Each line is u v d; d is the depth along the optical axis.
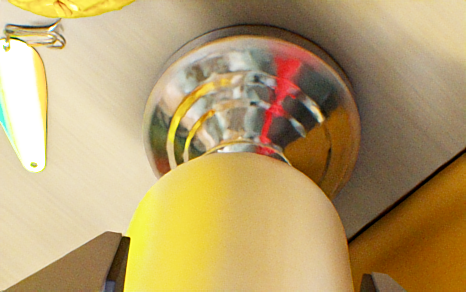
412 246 0.386
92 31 0.392
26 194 0.429
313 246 0.296
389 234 0.403
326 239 0.306
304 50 0.378
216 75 0.379
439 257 0.368
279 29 0.383
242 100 0.375
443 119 0.395
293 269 0.280
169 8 0.385
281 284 0.272
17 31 0.395
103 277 0.233
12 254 0.444
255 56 0.376
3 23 0.394
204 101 0.379
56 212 0.432
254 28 0.381
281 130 0.374
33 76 0.401
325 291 0.282
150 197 0.324
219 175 0.315
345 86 0.383
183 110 0.383
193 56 0.381
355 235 0.423
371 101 0.395
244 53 0.377
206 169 0.319
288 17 0.382
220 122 0.375
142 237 0.302
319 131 0.380
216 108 0.377
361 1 0.377
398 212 0.406
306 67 0.377
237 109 0.374
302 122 0.377
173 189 0.317
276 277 0.274
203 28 0.388
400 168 0.407
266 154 0.358
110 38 0.393
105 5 0.379
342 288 0.294
